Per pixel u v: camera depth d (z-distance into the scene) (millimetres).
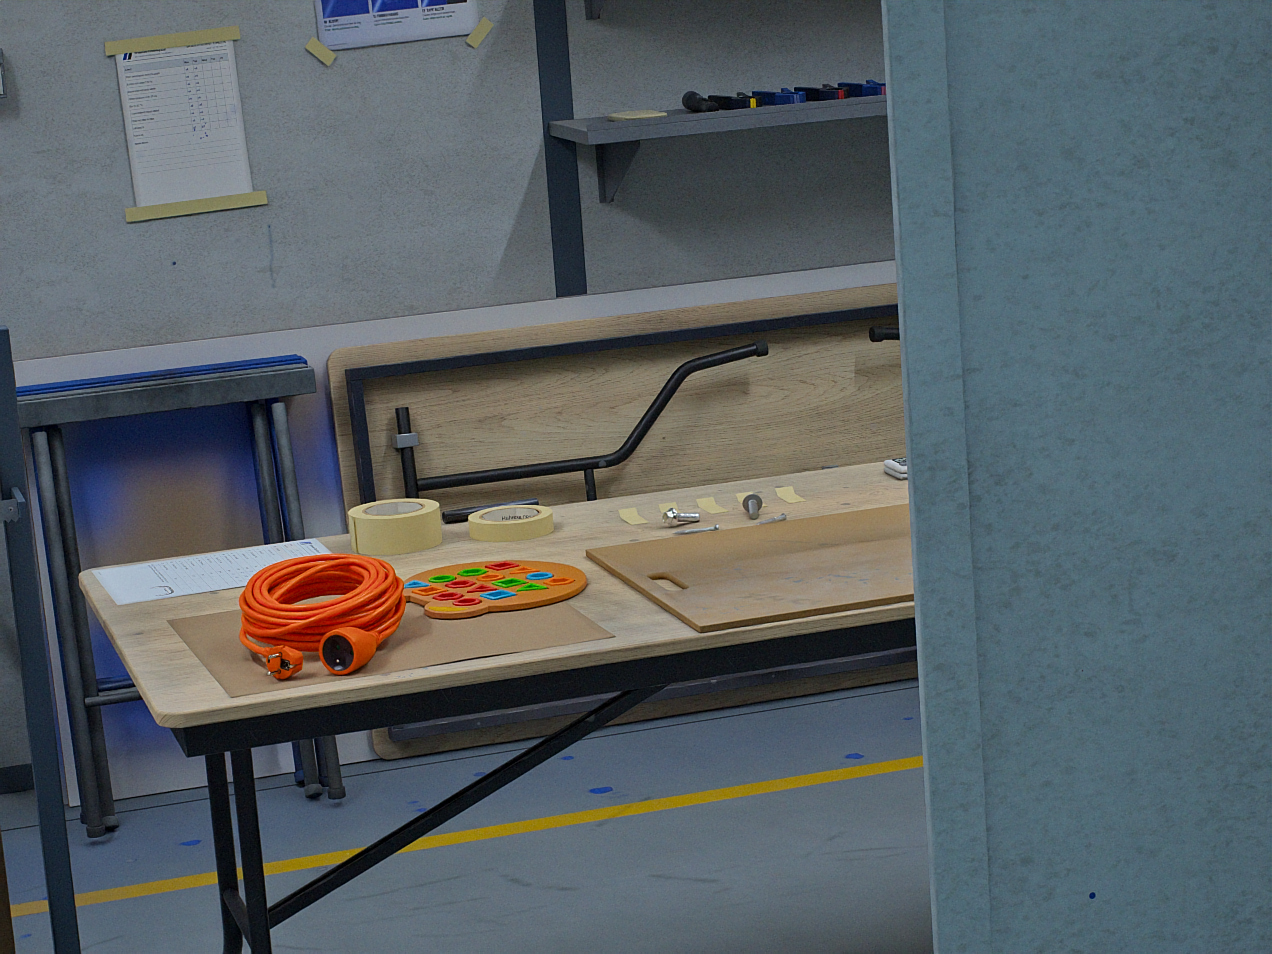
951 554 1098
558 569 3706
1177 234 1111
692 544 3784
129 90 5361
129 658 3465
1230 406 1130
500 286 5629
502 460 5587
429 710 3348
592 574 3704
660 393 5595
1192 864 1160
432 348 5543
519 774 3707
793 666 5738
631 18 5613
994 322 1096
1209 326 1122
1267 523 1144
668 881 4797
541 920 4664
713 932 4559
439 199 5566
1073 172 1095
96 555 5402
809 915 4601
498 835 5082
